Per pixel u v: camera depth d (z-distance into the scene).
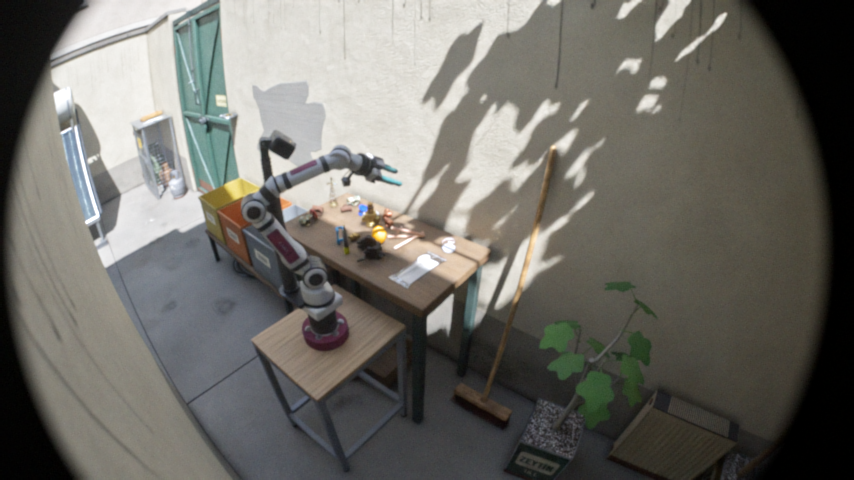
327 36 1.569
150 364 1.030
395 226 1.663
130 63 3.420
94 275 0.667
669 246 1.038
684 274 1.032
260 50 1.948
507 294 1.597
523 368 1.732
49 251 0.278
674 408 1.137
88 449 0.135
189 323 2.188
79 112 3.053
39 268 0.213
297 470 1.438
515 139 1.256
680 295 1.068
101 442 0.167
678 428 1.113
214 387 1.786
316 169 0.979
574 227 1.257
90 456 0.131
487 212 1.478
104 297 0.687
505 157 1.315
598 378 0.898
